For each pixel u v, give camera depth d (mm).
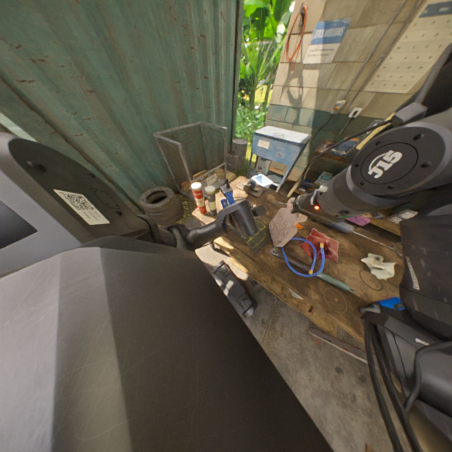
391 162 98
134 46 946
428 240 106
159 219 1512
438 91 90
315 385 832
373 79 1183
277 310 1097
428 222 114
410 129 85
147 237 191
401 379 114
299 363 895
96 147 1067
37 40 678
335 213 198
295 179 2357
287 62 1459
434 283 110
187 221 1740
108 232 92
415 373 109
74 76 812
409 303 127
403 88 1120
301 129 1792
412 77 1064
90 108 939
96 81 905
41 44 690
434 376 103
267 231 673
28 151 75
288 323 1040
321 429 727
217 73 1593
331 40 1187
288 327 1023
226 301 65
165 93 1255
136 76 1036
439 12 863
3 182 60
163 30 1033
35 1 625
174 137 1602
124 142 1200
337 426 735
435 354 109
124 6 836
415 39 963
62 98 829
